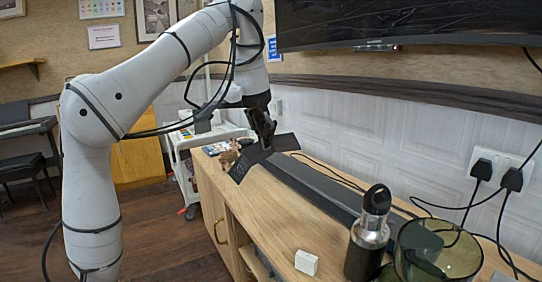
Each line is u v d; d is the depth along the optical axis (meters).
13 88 1.496
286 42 0.860
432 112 0.537
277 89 1.213
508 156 0.356
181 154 2.488
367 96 0.724
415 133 0.593
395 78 0.619
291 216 0.606
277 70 1.176
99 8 1.741
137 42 1.991
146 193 1.877
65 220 0.249
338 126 0.872
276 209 0.642
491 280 0.258
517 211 0.355
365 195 0.338
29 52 1.511
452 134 0.496
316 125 0.989
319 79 0.895
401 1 0.438
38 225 1.330
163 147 2.387
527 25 0.234
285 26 0.843
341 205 0.541
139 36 1.996
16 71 1.481
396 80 0.599
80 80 0.221
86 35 1.752
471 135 0.451
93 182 0.280
